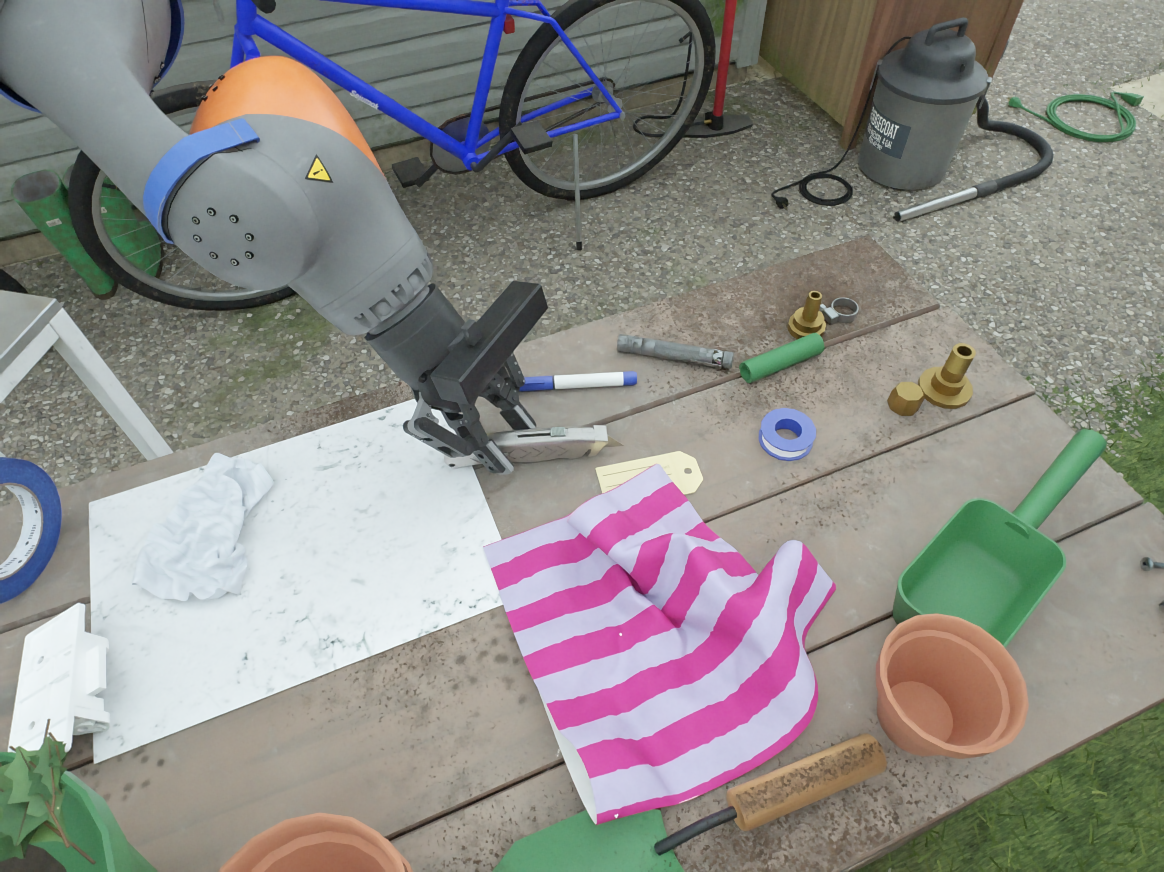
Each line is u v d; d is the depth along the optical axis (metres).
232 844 0.536
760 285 0.877
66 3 0.483
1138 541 0.665
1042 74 2.802
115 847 0.388
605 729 0.557
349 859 0.454
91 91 0.489
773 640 0.557
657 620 0.611
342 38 2.157
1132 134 2.552
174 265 2.251
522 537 0.675
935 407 0.762
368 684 0.604
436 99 2.393
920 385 0.771
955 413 0.756
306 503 0.707
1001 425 0.746
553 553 0.661
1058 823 1.299
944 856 1.271
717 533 0.680
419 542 0.679
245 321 2.098
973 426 0.746
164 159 0.491
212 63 2.075
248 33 1.538
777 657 0.556
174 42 0.595
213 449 0.750
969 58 2.115
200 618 0.639
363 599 0.646
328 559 0.670
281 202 0.507
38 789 0.321
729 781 0.554
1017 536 0.626
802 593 0.607
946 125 2.199
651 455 0.734
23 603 0.653
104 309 2.141
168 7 0.553
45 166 2.101
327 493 0.713
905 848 1.281
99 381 1.027
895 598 0.603
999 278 2.135
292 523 0.694
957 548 0.661
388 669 0.611
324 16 2.098
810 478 0.714
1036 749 0.562
